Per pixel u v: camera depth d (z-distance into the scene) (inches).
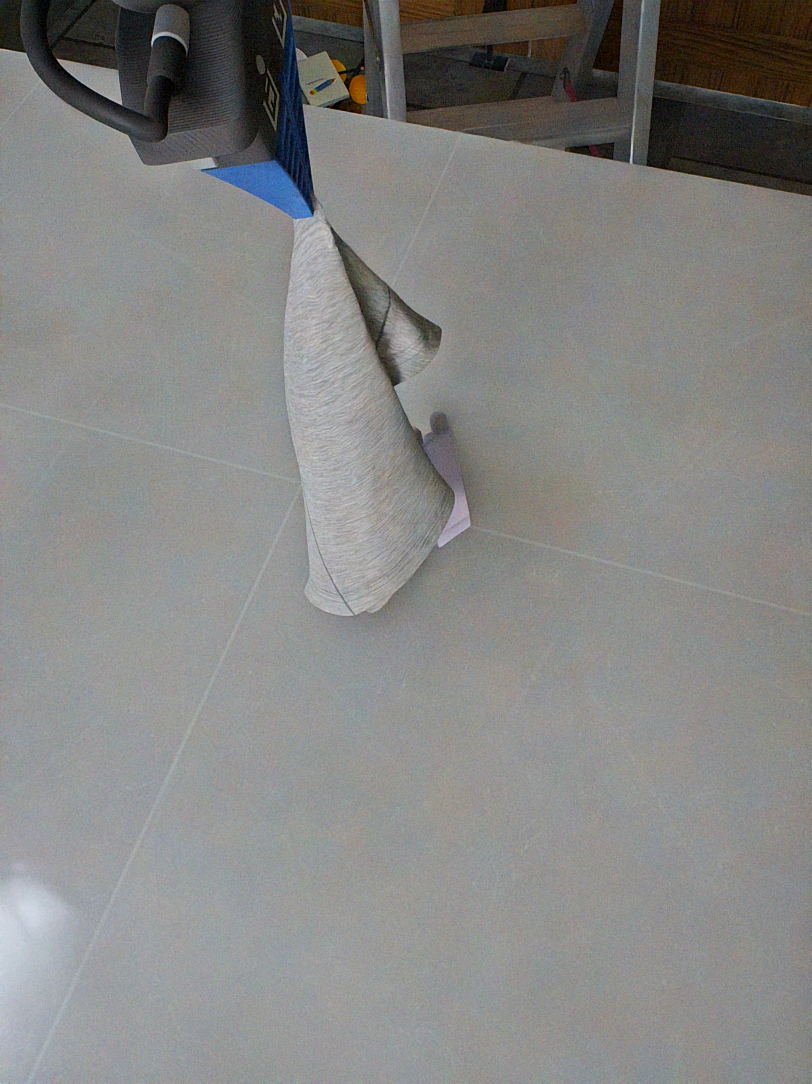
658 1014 20.88
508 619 26.04
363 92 90.59
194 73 11.06
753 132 88.85
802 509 27.71
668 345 31.17
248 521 27.91
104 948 21.84
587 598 26.33
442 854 22.78
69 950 21.83
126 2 11.20
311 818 23.30
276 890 22.43
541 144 56.67
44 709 24.95
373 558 23.13
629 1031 20.72
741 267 32.99
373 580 23.75
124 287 33.14
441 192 35.41
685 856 22.63
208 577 26.94
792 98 89.38
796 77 86.74
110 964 21.66
